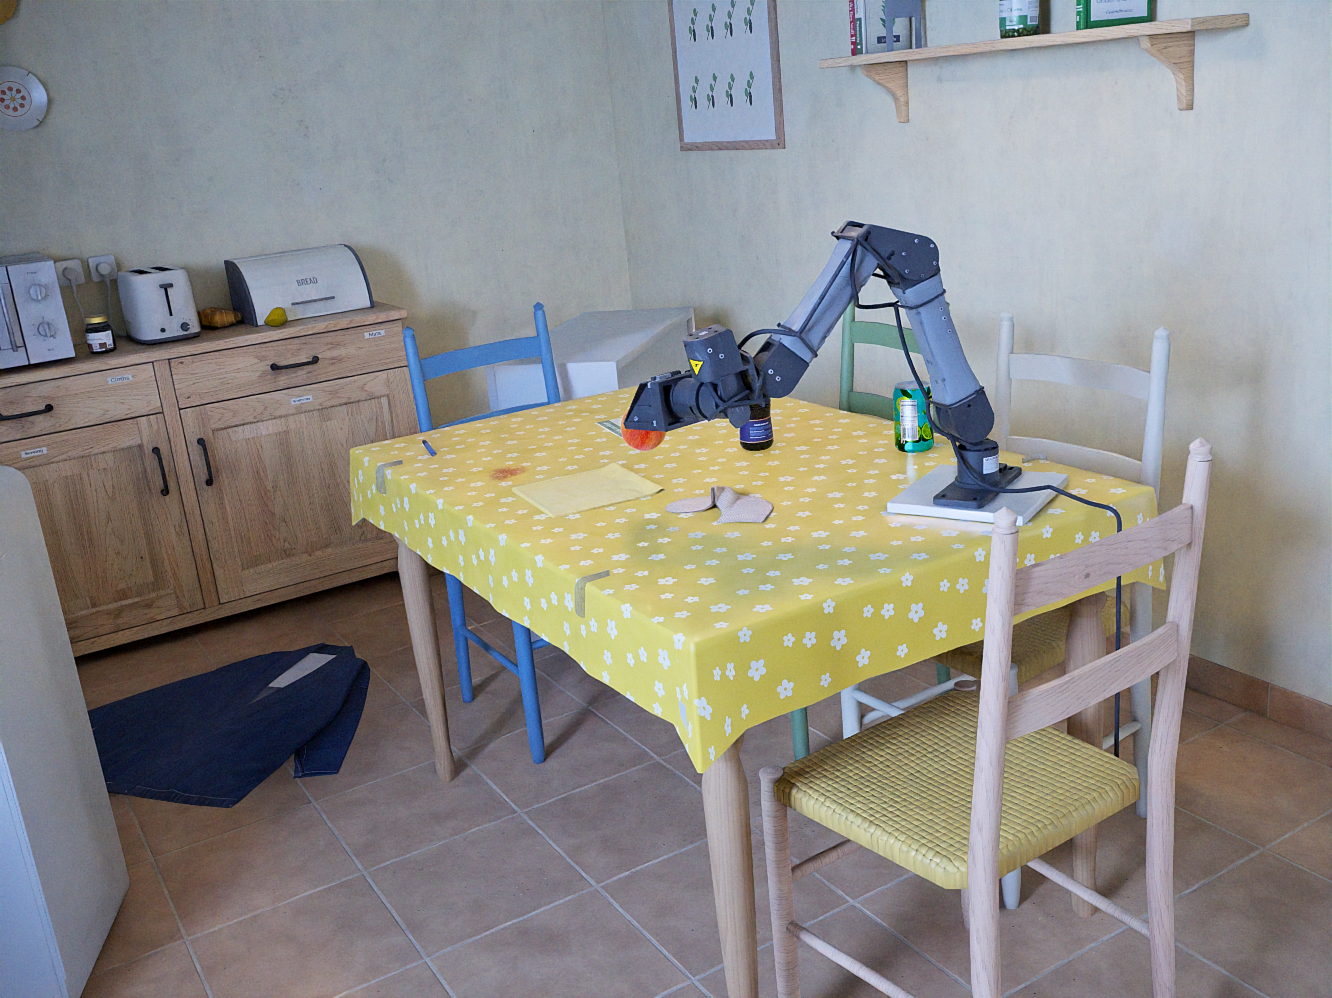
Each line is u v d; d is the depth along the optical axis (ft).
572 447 8.108
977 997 5.209
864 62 10.200
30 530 7.190
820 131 11.734
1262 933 6.873
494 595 6.757
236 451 12.037
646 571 5.884
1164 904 5.788
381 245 13.753
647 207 14.647
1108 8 8.375
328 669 11.232
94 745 7.744
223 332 12.121
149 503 11.750
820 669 5.420
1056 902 7.282
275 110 12.907
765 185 12.638
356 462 8.501
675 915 7.485
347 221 13.512
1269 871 7.377
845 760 6.077
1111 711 9.329
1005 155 9.916
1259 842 7.651
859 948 7.054
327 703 10.575
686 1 12.985
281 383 12.117
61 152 12.000
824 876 7.719
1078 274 9.579
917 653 5.705
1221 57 8.191
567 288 14.998
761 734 9.472
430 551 7.506
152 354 11.424
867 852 7.916
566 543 6.357
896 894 7.487
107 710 10.824
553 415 8.984
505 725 9.981
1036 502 6.148
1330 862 7.405
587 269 15.081
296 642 11.971
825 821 5.741
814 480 6.982
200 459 11.878
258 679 11.192
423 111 13.685
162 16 12.201
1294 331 8.200
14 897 6.667
